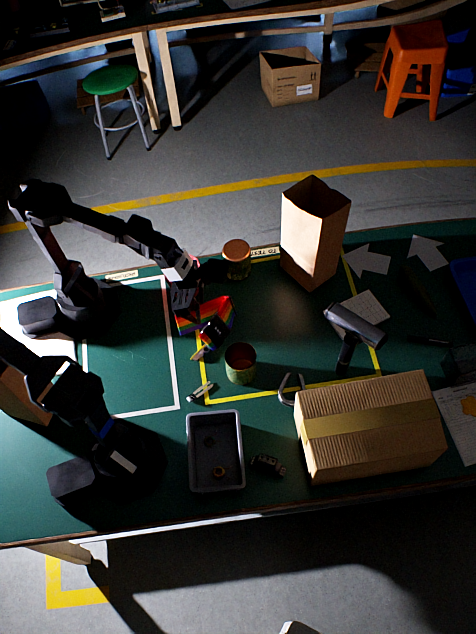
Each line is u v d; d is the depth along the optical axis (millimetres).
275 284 1450
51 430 1339
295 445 1254
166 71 2467
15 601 1901
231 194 2602
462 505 1874
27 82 2778
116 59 3272
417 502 1897
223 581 1857
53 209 1052
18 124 2968
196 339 1404
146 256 1055
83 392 862
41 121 2974
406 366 1308
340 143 2683
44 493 1271
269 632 1773
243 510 1203
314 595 1806
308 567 1846
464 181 2507
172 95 2618
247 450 1261
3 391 1166
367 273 1433
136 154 2798
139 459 1191
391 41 2450
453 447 1211
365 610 1768
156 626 1819
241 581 1851
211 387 1341
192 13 2149
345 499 1206
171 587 1867
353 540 1868
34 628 1855
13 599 1905
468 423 1230
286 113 2825
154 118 2744
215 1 2184
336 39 3165
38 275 2520
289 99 2819
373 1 2179
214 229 2520
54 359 865
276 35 3233
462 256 1426
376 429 1105
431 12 2964
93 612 1859
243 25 3333
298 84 2724
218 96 2948
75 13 2282
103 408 913
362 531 1877
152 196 2653
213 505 1215
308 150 2680
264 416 1293
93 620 1848
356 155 2635
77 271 1360
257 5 2132
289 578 1838
